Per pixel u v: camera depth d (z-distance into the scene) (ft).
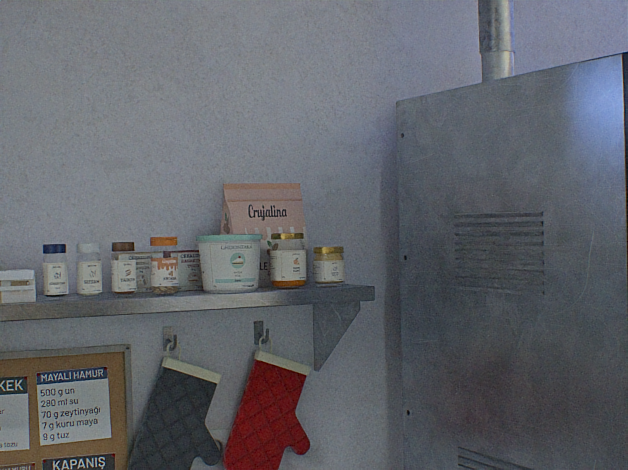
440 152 7.653
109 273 7.604
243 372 8.043
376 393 8.522
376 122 8.494
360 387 8.461
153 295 7.053
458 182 7.457
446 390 7.678
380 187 8.515
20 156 7.327
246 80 8.025
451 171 7.532
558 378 6.521
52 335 7.436
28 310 6.518
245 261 7.160
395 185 8.572
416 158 7.952
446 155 7.583
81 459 7.498
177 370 7.673
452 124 7.499
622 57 5.900
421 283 7.946
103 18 7.559
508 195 6.933
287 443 8.044
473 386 7.365
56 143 7.432
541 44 9.169
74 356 7.477
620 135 5.950
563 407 6.483
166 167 7.772
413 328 8.069
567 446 6.455
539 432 6.705
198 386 7.743
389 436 8.578
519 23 9.070
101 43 7.556
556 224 6.497
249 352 8.062
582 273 6.290
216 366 7.952
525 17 9.096
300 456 8.249
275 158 8.132
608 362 6.102
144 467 7.580
